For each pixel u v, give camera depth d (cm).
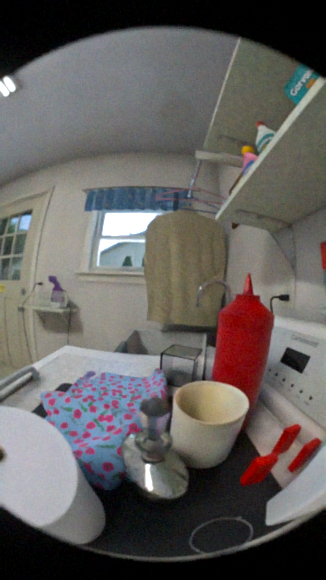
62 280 114.9
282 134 13.2
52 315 114.6
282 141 14.7
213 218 118.1
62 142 86.1
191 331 117.8
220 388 17.7
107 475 8.6
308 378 17.3
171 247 101.0
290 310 46.2
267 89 13.6
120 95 50.3
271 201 34.7
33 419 7.7
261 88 14.3
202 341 113.1
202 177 117.9
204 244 101.0
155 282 101.5
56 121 59.3
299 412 15.2
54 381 27.6
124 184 116.0
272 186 28.5
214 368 20.9
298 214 36.4
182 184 117.4
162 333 114.3
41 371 29.9
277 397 21.5
